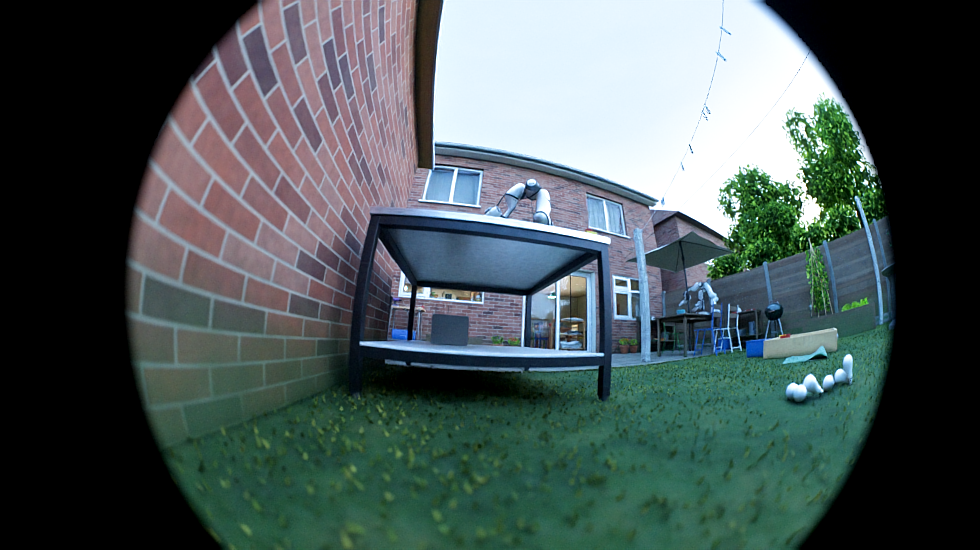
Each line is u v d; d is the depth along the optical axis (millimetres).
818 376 412
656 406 816
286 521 102
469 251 1410
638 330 5883
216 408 177
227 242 251
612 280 6039
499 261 1574
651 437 537
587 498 305
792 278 2400
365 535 158
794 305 2331
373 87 731
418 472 374
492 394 1200
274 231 433
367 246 911
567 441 588
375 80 714
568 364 1023
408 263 1662
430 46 964
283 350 508
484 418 792
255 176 294
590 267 5915
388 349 861
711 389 936
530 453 516
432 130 1818
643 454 444
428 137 1916
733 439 362
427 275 1984
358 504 220
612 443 543
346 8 211
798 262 2226
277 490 149
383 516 208
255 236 353
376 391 960
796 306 2277
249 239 331
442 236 1201
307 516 138
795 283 2321
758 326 3237
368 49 508
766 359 1433
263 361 401
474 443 564
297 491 177
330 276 839
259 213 351
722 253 3638
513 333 5105
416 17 684
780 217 3101
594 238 1170
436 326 1671
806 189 2389
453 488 326
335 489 233
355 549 124
